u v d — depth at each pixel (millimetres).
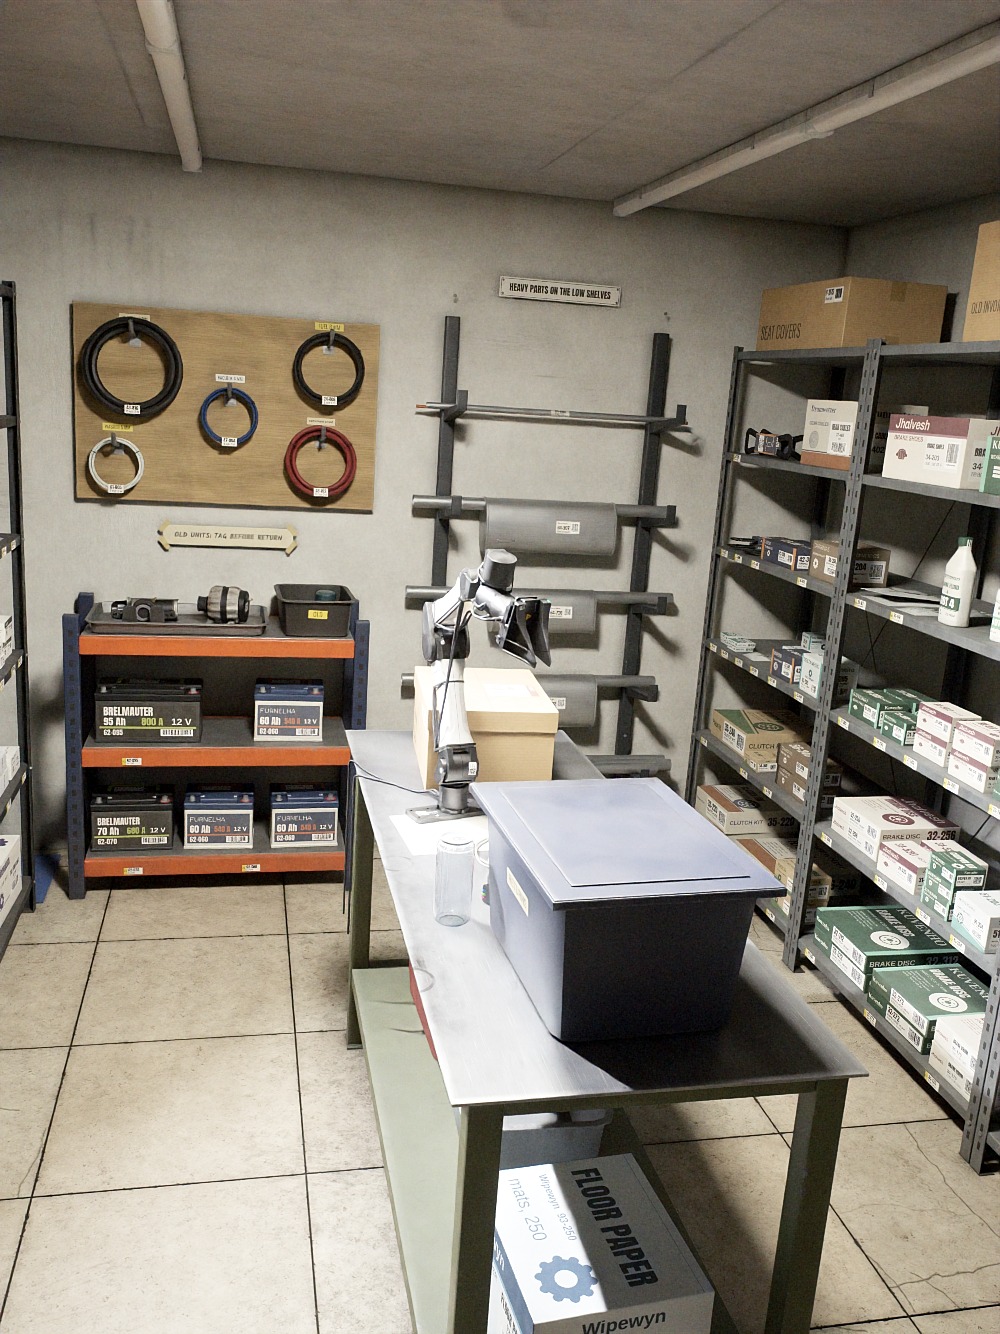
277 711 4026
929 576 3859
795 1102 3056
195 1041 3149
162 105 3132
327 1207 2552
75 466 4014
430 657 2447
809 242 4378
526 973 1751
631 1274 1799
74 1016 3230
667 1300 1753
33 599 4093
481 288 4160
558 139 3220
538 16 2182
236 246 3950
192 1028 3210
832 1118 1651
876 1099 3094
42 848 4321
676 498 4517
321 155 3682
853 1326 2318
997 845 3497
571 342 4278
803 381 4510
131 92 3008
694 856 1695
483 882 2144
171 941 3690
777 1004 1776
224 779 4406
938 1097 3123
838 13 2055
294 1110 2881
